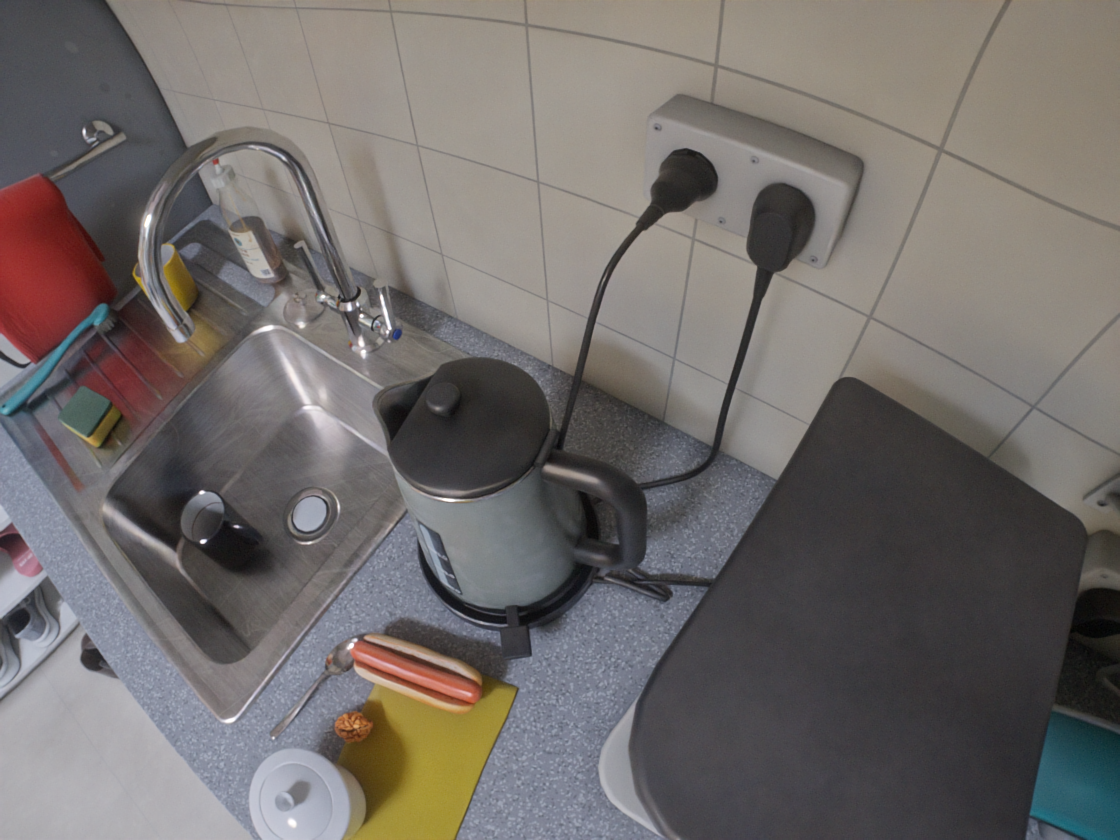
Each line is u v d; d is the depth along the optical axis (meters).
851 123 0.311
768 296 0.457
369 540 0.598
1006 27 0.221
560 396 0.698
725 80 0.339
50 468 0.654
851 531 0.254
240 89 0.645
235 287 0.834
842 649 0.225
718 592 0.242
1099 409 0.325
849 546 0.250
